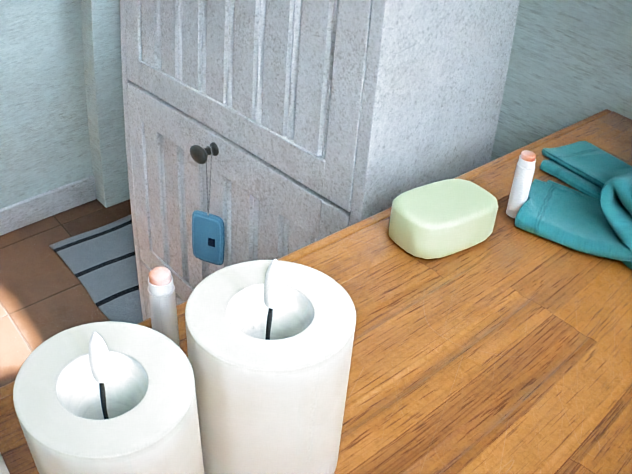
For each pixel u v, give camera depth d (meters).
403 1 0.652
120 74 2.042
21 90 1.897
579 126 0.761
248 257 1.001
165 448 0.234
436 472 0.347
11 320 1.738
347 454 0.352
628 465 0.349
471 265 0.507
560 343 0.439
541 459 0.354
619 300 0.482
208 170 1.002
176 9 0.925
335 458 0.331
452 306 0.464
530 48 0.884
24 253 1.996
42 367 0.250
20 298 1.818
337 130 0.755
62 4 1.855
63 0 1.850
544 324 0.454
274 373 0.263
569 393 0.398
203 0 0.865
